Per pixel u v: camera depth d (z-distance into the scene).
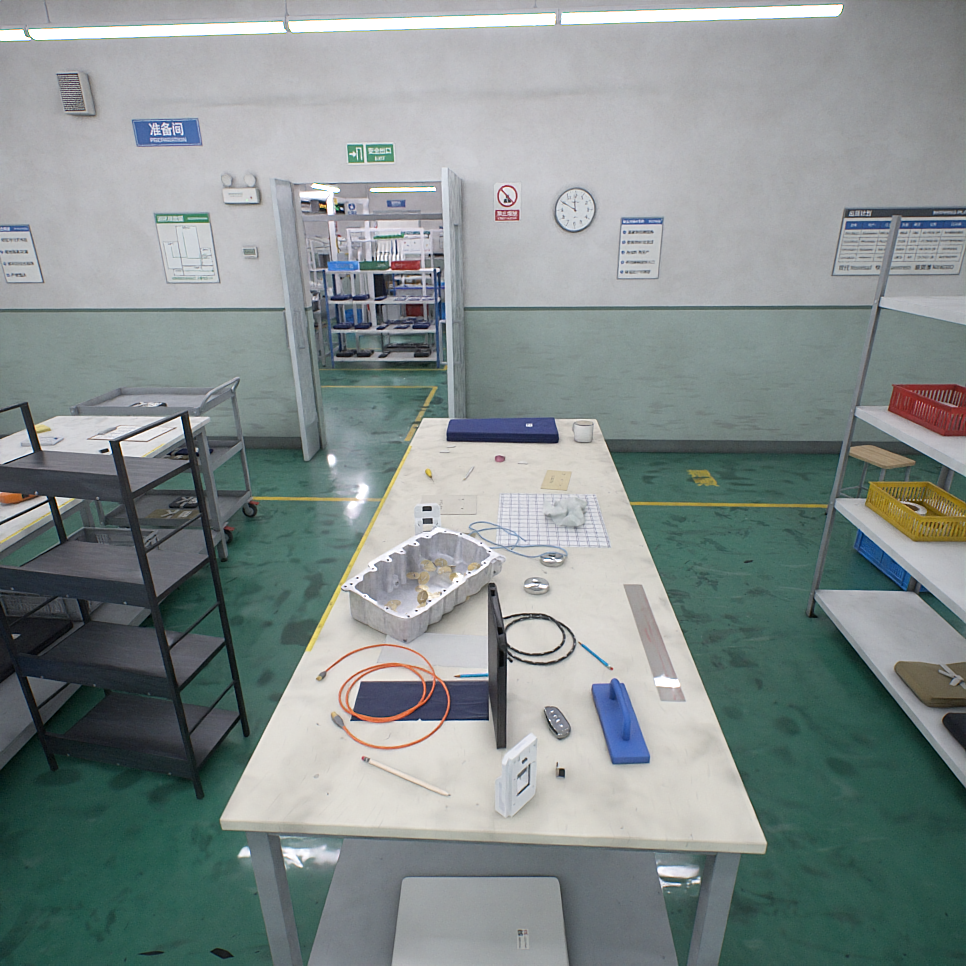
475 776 1.123
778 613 3.059
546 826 1.027
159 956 1.637
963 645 2.589
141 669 2.047
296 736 1.216
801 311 4.790
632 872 1.629
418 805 1.067
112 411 3.488
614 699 1.275
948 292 4.680
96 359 5.254
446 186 3.762
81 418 3.329
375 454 5.295
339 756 1.169
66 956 1.640
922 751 2.248
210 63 4.396
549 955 1.424
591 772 1.128
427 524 2.087
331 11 4.240
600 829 1.021
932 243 4.556
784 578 3.363
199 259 4.894
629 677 1.366
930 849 1.895
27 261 4.976
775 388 5.021
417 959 1.419
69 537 3.137
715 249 4.660
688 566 3.492
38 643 2.508
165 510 3.897
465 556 1.785
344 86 4.402
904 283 4.674
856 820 1.990
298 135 4.534
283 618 3.063
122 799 2.093
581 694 1.318
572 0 4.141
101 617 2.737
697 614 3.058
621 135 4.417
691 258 4.693
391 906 1.554
